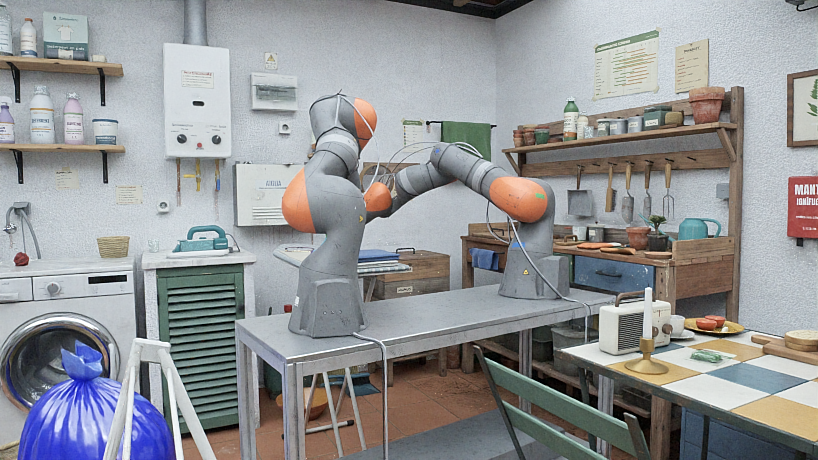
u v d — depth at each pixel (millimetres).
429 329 1502
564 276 1940
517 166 3438
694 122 2388
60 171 2583
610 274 2179
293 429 1262
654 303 1414
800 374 1175
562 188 3188
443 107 3566
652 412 2065
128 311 2249
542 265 1925
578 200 2975
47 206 2567
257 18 2984
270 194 2917
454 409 2771
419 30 3454
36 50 2397
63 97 2574
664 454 2043
